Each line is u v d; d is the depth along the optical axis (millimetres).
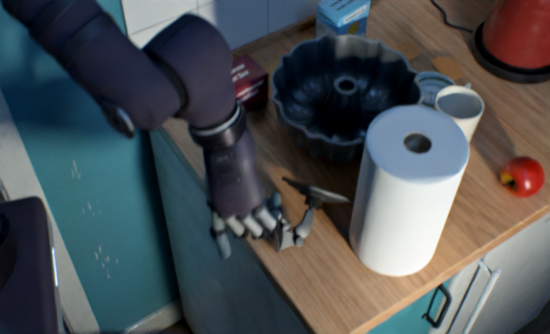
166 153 1319
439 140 938
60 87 1190
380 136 940
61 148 1289
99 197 1447
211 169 783
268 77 1340
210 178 790
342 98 1186
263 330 1273
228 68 716
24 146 1233
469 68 1364
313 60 1288
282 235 1066
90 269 1602
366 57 1283
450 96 1212
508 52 1309
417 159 917
